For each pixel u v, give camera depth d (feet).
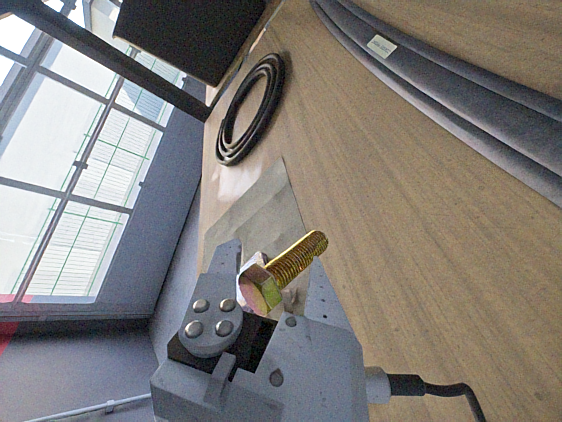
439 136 0.625
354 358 0.243
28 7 1.717
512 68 0.550
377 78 0.868
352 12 1.109
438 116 0.630
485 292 0.458
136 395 5.329
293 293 0.807
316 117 1.077
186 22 2.257
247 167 1.452
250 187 1.329
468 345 0.451
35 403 4.506
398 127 0.730
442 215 0.558
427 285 0.534
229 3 2.242
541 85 0.499
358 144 0.831
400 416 0.493
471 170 0.544
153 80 2.307
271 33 1.961
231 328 0.243
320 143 0.992
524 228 0.446
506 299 0.433
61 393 4.869
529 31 0.549
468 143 0.560
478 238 0.493
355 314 0.637
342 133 0.911
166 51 2.395
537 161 0.450
